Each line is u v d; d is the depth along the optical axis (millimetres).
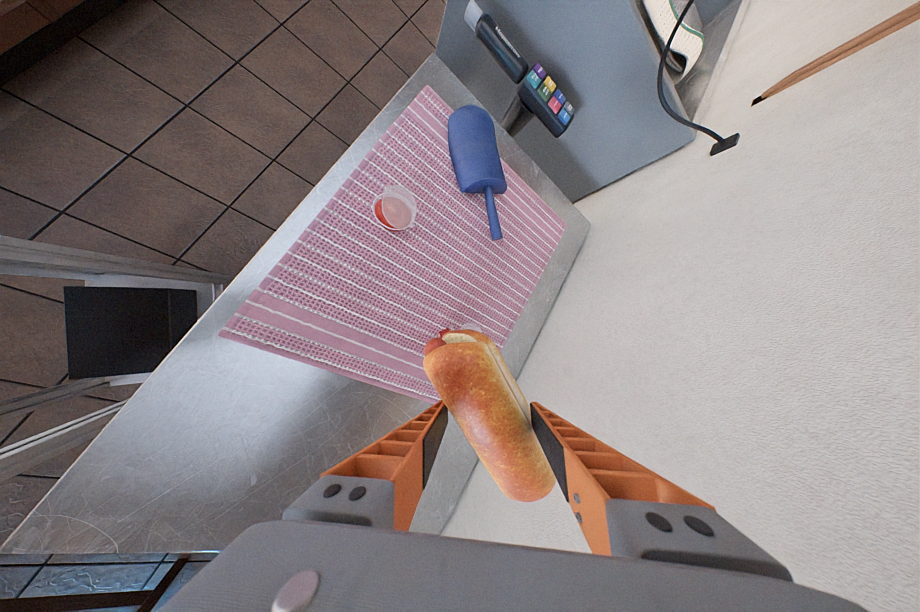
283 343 268
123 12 691
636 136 441
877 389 155
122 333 557
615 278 390
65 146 653
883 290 174
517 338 434
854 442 151
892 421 145
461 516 374
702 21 563
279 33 859
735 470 183
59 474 669
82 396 683
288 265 267
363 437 315
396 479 61
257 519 265
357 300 302
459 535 357
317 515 50
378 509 52
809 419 169
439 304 356
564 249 484
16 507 638
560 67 397
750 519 166
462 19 396
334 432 299
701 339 247
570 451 74
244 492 259
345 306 296
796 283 213
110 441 214
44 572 664
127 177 707
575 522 248
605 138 469
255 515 265
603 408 289
